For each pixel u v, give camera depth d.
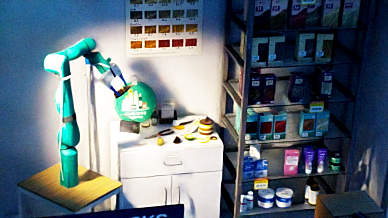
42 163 4.435
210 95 4.511
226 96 4.526
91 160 4.419
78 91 4.298
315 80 4.252
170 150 4.091
